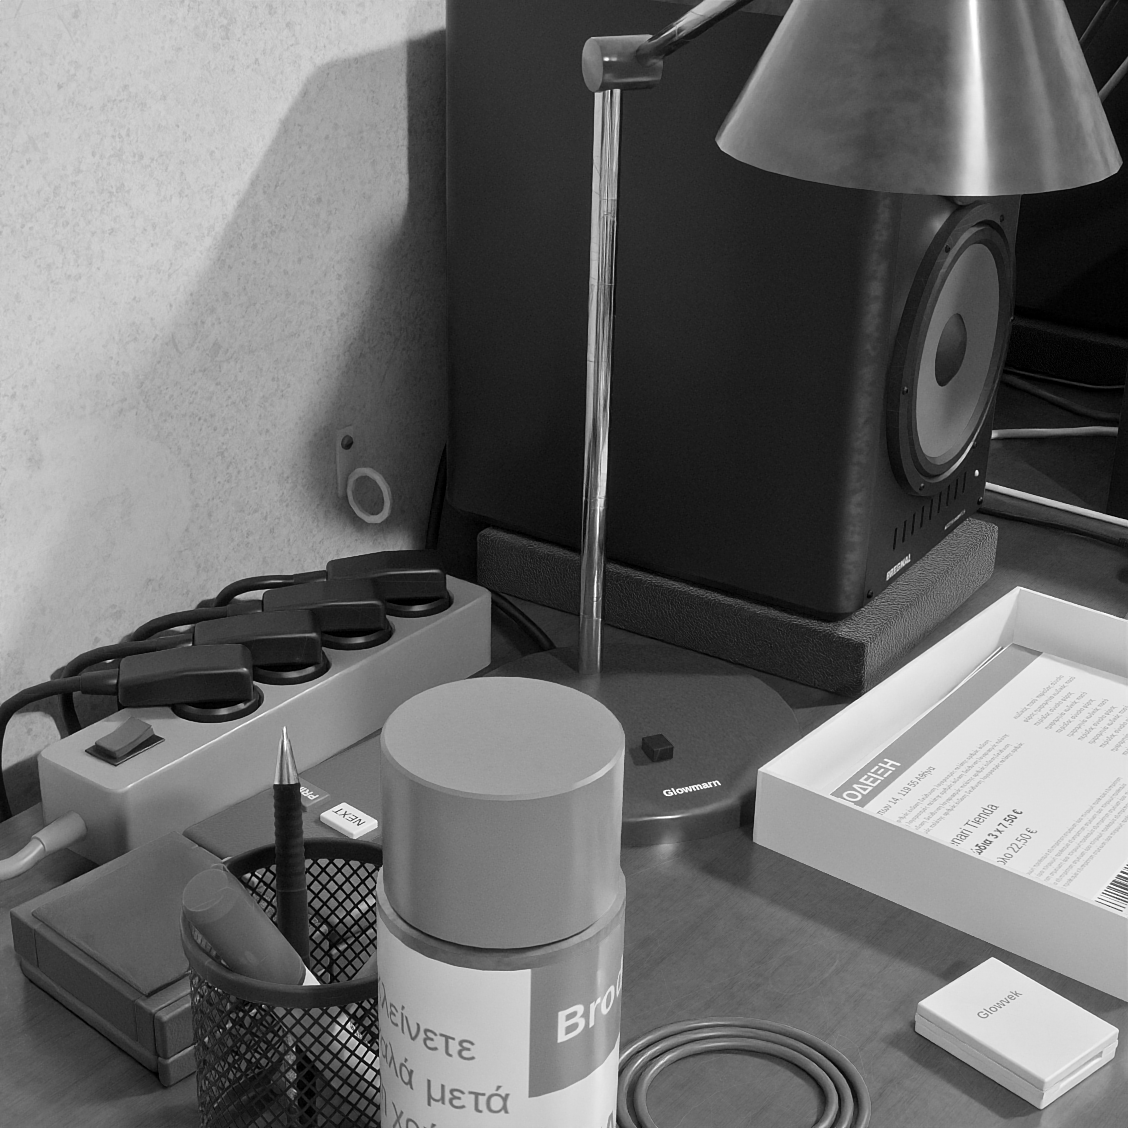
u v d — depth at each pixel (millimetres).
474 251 960
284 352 964
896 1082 681
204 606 967
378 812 775
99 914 724
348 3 935
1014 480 1193
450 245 969
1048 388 1349
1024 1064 671
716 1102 669
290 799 621
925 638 995
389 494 1011
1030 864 786
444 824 474
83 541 890
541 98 909
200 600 963
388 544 1074
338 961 715
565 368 955
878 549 924
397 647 893
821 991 727
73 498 878
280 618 865
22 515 856
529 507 997
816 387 882
